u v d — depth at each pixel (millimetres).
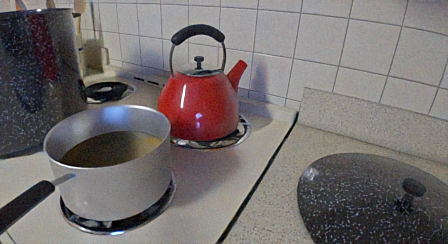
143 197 323
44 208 342
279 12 572
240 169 449
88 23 962
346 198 357
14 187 374
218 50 697
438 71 441
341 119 573
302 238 326
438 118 464
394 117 507
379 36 480
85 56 1029
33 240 291
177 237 316
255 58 647
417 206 325
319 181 410
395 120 508
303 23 553
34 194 216
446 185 402
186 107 481
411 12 432
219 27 668
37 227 311
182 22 725
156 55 829
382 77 505
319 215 346
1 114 399
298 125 628
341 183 390
